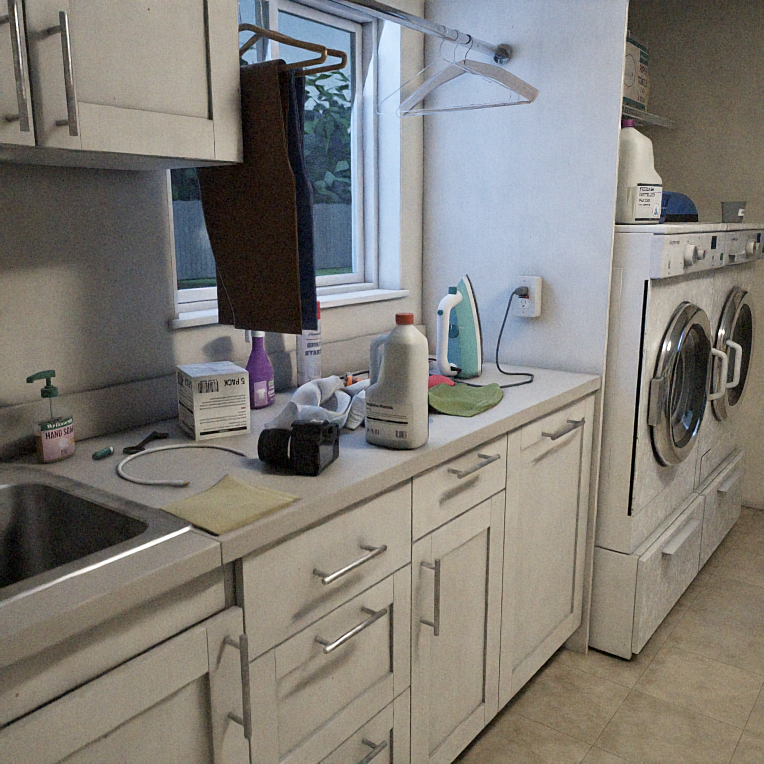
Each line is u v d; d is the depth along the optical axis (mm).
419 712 1624
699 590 2815
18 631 841
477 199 2346
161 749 1061
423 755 1663
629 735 2026
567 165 2155
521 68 2187
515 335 2349
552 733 2034
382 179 2393
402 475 1424
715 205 3487
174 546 1055
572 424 2133
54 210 1472
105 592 927
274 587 1197
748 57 3304
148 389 1678
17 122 1078
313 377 1943
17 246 1423
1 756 860
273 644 1212
